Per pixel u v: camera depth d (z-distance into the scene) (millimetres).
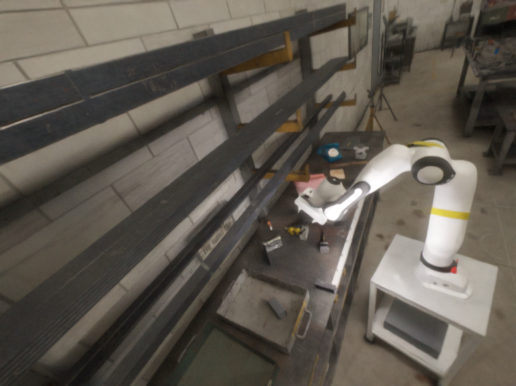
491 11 6317
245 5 1304
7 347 388
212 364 931
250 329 1004
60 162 692
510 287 1632
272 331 974
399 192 2691
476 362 1367
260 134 911
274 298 1049
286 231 1435
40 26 621
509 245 1872
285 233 1423
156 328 662
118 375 583
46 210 678
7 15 569
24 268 653
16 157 371
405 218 2362
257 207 1027
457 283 976
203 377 902
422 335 1282
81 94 431
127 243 542
